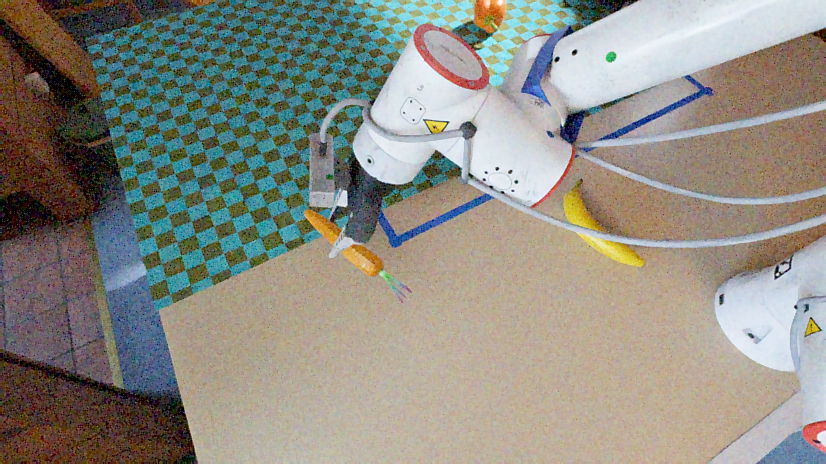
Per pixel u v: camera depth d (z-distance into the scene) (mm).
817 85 882
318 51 939
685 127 820
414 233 696
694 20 324
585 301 634
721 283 649
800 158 779
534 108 397
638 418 550
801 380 453
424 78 352
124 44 953
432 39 365
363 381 575
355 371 581
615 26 368
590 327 614
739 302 590
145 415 1109
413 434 541
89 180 1821
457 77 349
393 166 424
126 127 819
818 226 703
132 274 1618
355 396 565
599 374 579
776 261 669
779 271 542
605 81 386
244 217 711
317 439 538
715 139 804
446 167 767
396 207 723
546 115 398
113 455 1024
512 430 543
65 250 1674
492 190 413
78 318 1528
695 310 627
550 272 659
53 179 1567
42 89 1733
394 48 945
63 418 816
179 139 803
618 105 852
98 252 1668
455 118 371
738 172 762
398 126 389
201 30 979
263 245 683
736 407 557
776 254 676
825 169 766
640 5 357
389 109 387
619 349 597
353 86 880
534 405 559
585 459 526
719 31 318
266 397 564
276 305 631
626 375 579
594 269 662
